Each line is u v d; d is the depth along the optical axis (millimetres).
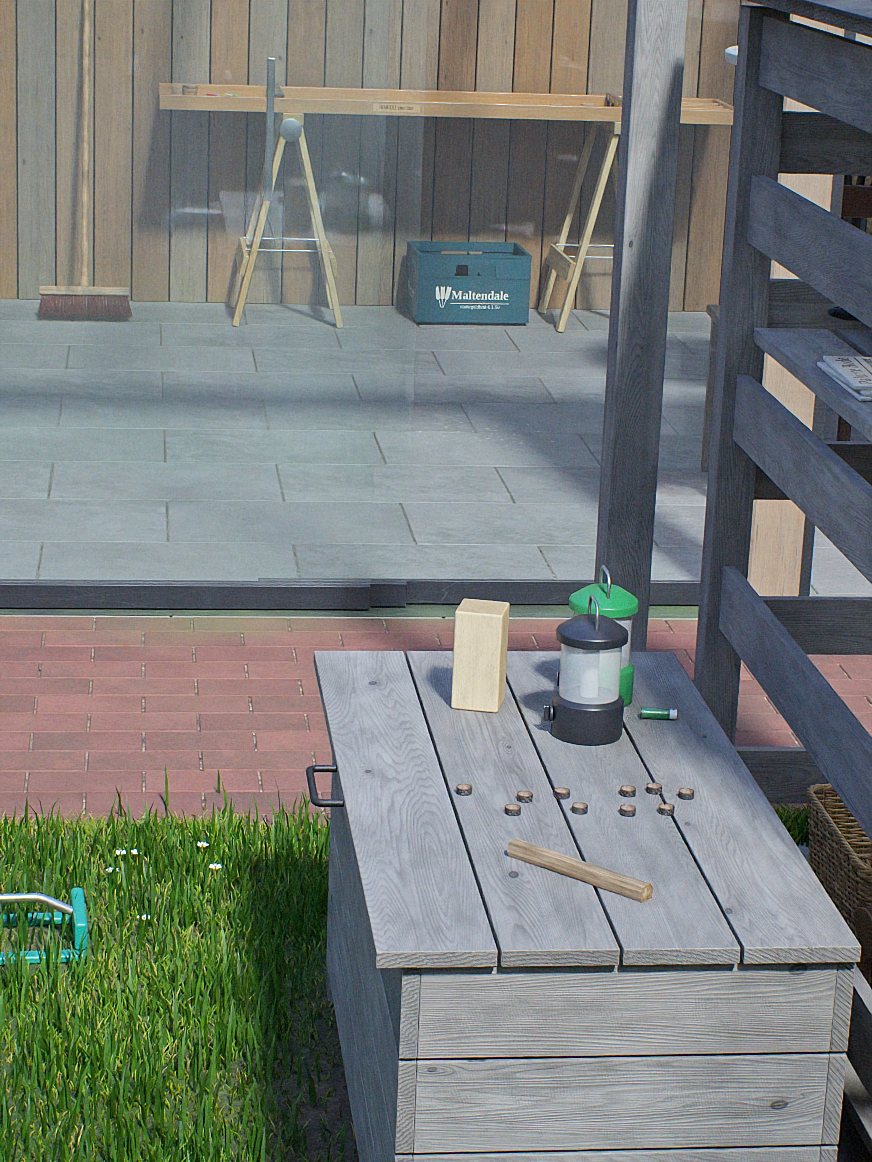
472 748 3314
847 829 4019
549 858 2925
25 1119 3321
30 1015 3605
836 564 6167
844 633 3986
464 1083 2774
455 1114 2784
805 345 3687
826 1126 2839
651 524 4133
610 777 3231
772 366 5546
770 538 5658
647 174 3969
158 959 3834
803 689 3435
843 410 3321
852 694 5223
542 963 2727
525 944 2734
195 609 5594
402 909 2811
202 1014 3650
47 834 4277
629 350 4046
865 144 3769
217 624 5514
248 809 4487
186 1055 3566
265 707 5007
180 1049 3501
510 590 5705
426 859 2950
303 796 4418
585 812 3105
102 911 4026
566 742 3350
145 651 5315
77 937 3855
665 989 2768
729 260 3794
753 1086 2814
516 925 2781
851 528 3209
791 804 4610
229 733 4859
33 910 3966
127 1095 3401
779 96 3715
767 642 3633
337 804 3132
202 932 3948
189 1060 3537
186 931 3969
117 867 4160
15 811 4303
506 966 2724
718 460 3863
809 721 3403
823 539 6389
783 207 3557
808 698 3409
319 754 4767
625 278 4012
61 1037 3618
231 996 3726
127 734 4832
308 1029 3618
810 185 5441
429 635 5500
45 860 4152
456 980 2738
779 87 3582
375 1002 3026
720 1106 2817
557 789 3164
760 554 5666
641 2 3893
